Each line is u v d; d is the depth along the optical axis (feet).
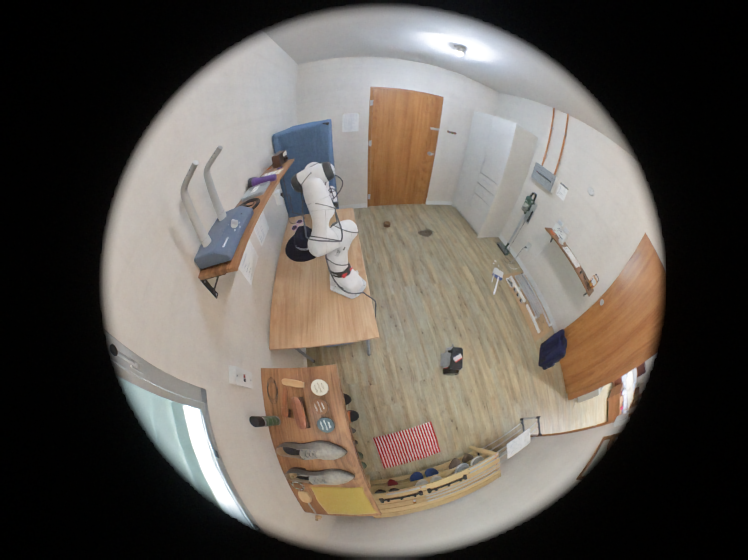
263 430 1.518
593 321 2.905
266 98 1.721
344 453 1.560
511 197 6.627
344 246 2.843
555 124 2.091
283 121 3.373
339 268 3.098
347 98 4.473
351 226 2.736
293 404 1.912
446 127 6.208
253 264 2.759
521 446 2.177
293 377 2.283
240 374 1.544
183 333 0.843
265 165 2.992
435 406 4.179
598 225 2.451
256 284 2.814
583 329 3.418
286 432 1.699
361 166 7.588
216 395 1.007
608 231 1.964
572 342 3.943
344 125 5.639
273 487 0.649
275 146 3.143
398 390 4.488
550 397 3.637
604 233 2.216
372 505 0.907
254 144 2.188
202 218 1.257
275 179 2.458
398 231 8.405
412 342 5.376
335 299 3.370
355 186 8.433
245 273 2.440
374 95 4.545
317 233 2.468
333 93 4.083
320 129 3.189
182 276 0.951
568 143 2.132
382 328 5.615
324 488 1.091
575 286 4.230
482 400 4.168
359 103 4.812
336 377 2.366
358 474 1.391
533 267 6.740
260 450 1.127
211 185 1.094
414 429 3.732
